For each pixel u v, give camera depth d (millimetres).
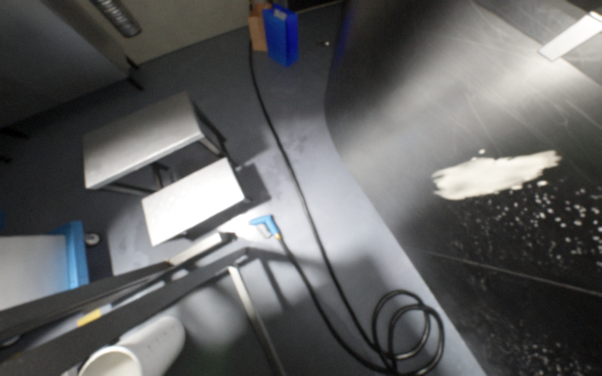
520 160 241
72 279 660
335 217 928
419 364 698
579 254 224
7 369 129
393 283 815
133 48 1224
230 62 1341
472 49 232
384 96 434
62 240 699
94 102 1192
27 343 690
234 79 1273
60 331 711
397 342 728
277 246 873
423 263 640
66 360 160
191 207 720
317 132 1112
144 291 782
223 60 1350
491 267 370
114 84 1257
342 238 890
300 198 941
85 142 582
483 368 583
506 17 186
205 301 776
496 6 188
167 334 649
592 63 151
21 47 732
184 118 622
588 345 259
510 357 437
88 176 536
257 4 1238
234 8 1347
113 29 1079
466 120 285
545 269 272
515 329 382
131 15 1006
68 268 674
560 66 171
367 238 891
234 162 979
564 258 242
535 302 312
